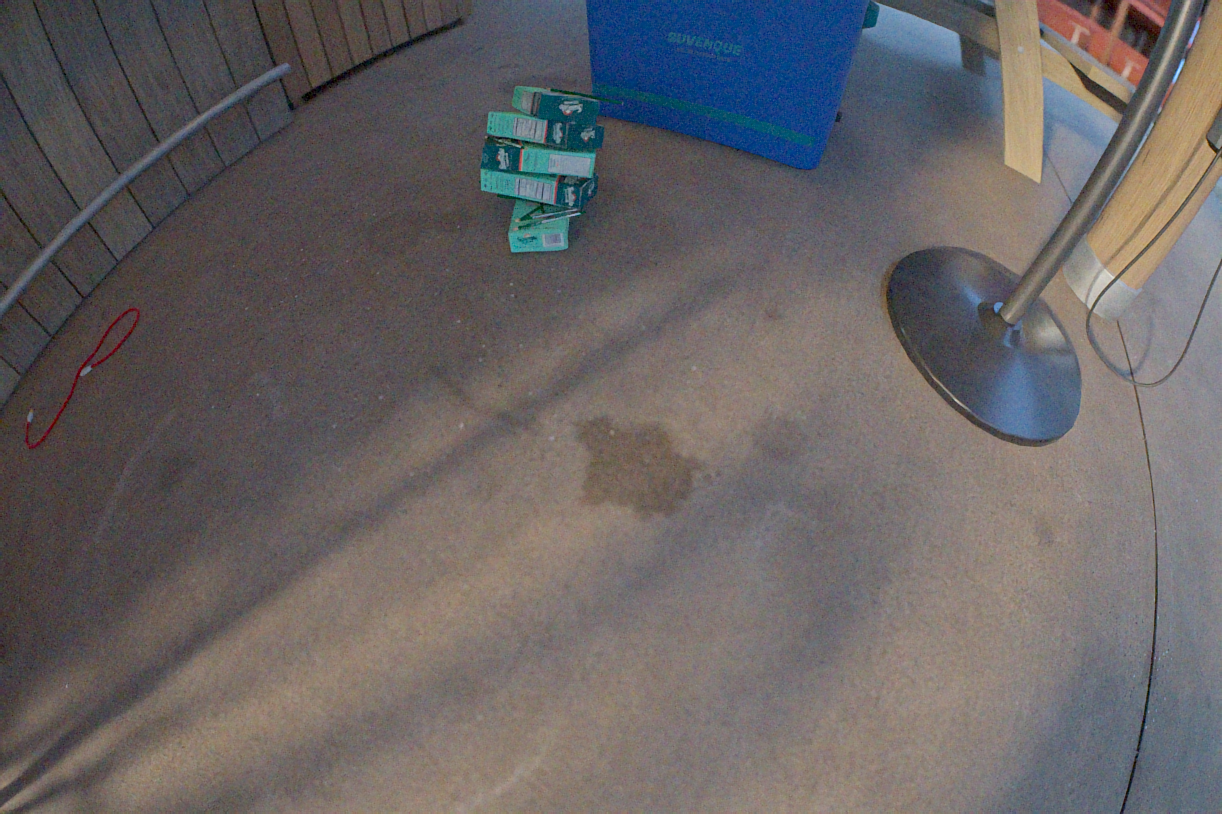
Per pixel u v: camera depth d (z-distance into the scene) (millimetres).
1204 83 240
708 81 833
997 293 663
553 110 600
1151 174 450
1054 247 465
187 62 770
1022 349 589
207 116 839
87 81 545
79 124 586
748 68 769
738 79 799
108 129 669
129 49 600
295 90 1184
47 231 628
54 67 441
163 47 682
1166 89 207
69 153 598
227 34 822
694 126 937
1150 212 484
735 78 800
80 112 572
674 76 857
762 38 704
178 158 901
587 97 623
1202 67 227
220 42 820
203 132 931
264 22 942
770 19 665
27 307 640
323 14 1096
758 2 647
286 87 1149
